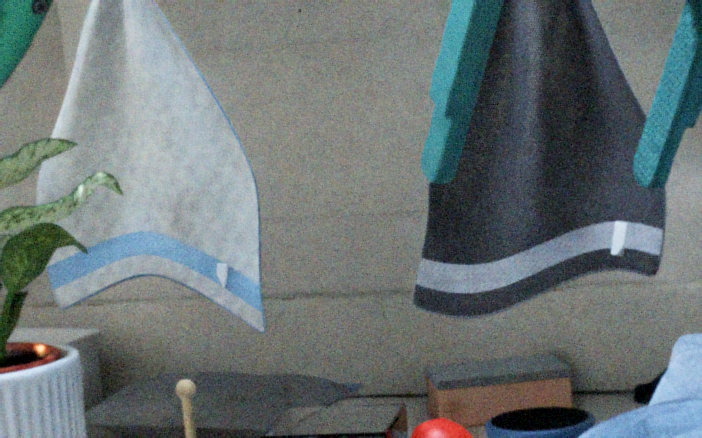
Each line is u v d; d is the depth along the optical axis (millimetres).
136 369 1538
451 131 900
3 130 1569
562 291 1418
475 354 1446
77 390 1034
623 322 1406
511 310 1432
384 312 1464
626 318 1405
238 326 1504
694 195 1396
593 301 1411
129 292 1552
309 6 1470
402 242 1473
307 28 1473
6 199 1577
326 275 1496
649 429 1005
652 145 958
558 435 1208
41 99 1554
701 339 1049
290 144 1490
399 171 1466
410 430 1340
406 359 1464
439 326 1452
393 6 1449
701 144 1389
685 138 1392
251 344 1503
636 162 974
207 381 1357
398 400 1459
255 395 1318
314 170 1487
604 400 1391
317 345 1485
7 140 1569
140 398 1354
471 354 1447
